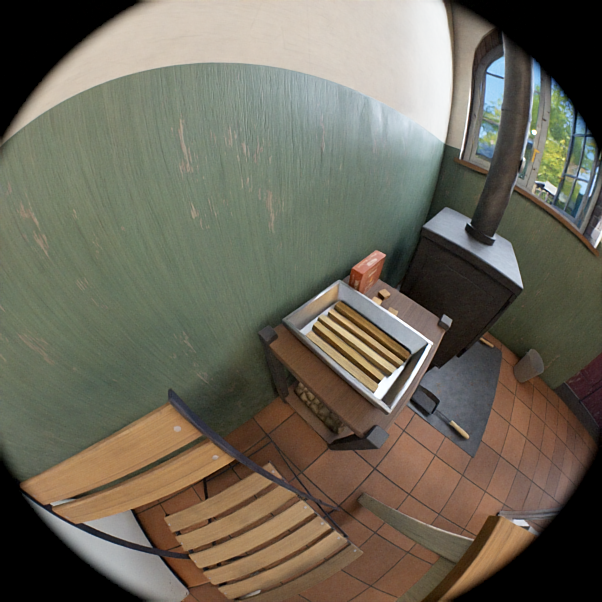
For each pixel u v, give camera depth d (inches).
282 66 5.86
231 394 22.19
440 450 24.62
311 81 7.37
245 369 21.19
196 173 7.60
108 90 2.12
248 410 29.32
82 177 3.70
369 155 15.27
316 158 11.87
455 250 19.91
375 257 20.02
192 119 5.66
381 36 5.63
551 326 22.96
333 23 4.04
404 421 30.39
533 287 26.23
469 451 22.39
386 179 19.80
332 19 3.72
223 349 16.58
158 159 5.89
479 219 20.01
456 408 29.87
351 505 20.34
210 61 3.92
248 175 9.60
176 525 8.17
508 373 32.22
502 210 16.38
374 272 20.43
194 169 7.40
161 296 9.86
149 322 9.98
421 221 42.42
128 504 3.78
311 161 11.78
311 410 30.28
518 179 23.13
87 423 7.97
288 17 3.10
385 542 13.70
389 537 14.33
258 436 30.03
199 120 5.91
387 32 5.27
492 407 27.54
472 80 13.26
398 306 20.49
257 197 10.91
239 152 8.35
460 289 21.97
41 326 4.23
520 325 32.33
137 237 7.21
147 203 6.73
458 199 35.03
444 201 38.43
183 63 3.32
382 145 15.56
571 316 16.50
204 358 15.37
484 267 17.41
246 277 14.08
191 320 12.43
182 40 2.27
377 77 9.27
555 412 17.45
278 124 8.52
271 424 31.75
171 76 3.50
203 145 6.90
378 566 9.89
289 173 11.31
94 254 5.81
